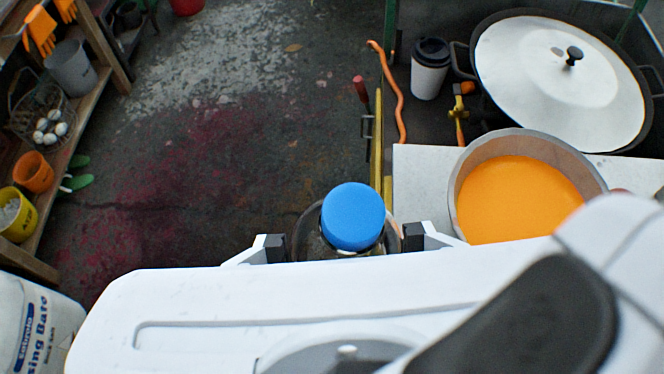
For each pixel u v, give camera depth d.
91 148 1.665
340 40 1.928
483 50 0.711
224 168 1.575
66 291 1.325
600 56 0.669
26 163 1.311
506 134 0.457
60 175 1.357
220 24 2.047
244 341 0.121
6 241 1.072
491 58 0.692
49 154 1.411
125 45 1.837
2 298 0.877
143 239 1.429
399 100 0.918
